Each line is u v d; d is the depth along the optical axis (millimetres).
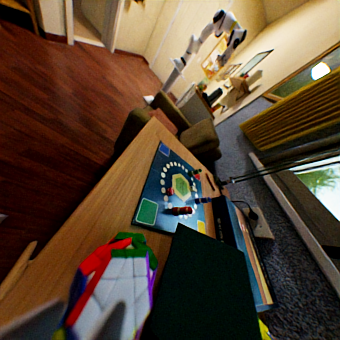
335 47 638
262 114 739
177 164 316
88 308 59
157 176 229
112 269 72
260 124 698
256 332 80
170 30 2264
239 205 552
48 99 742
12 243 425
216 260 117
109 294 65
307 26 999
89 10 1517
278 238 387
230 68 2160
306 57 763
